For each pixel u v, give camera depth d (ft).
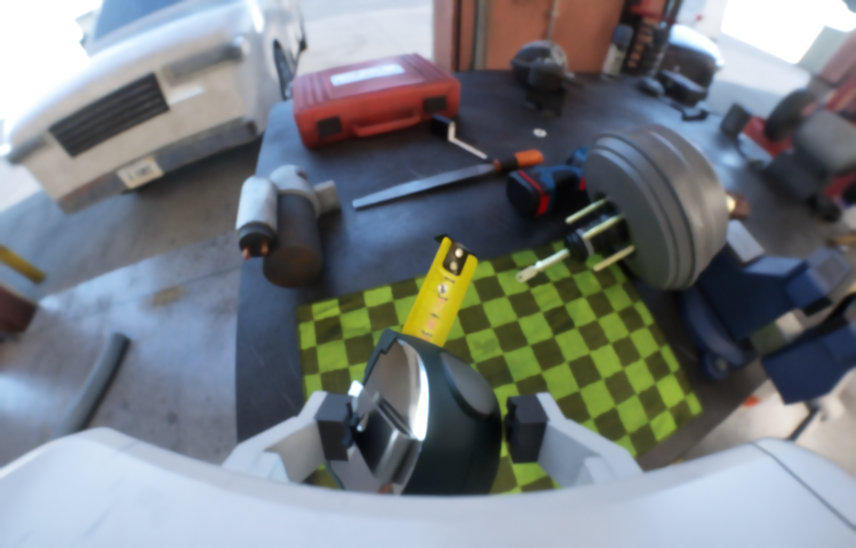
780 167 1.704
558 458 0.237
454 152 1.767
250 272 1.304
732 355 0.875
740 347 0.866
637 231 0.872
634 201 0.819
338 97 1.702
